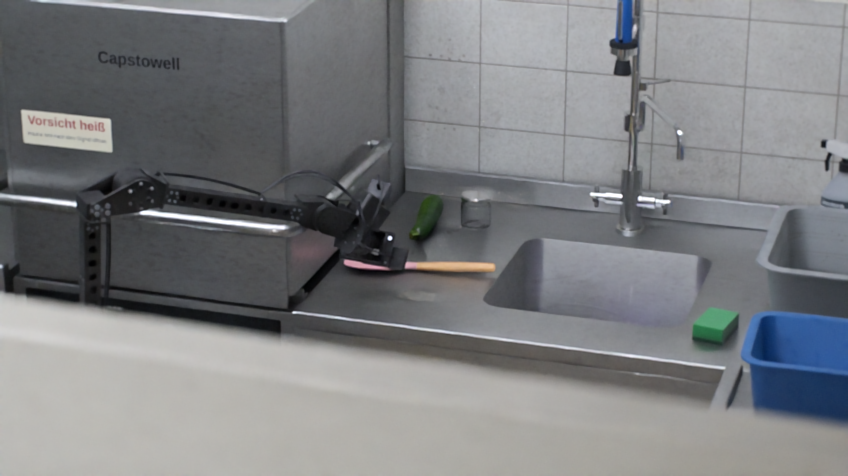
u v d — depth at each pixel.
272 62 3.854
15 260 4.202
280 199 3.842
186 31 3.889
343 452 0.999
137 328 1.049
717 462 0.928
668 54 4.352
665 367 3.784
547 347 3.847
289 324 4.042
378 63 4.385
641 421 0.947
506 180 4.561
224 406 1.015
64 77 4.010
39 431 1.062
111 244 4.113
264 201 3.794
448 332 3.904
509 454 0.966
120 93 3.983
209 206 3.746
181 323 4.118
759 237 4.370
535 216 4.493
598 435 0.945
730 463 0.926
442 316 3.972
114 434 1.045
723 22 4.290
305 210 3.840
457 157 4.594
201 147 3.968
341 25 4.123
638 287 4.338
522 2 4.415
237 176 3.965
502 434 0.963
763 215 4.398
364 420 0.988
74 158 4.069
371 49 4.328
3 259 4.259
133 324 1.053
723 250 4.299
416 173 4.625
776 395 3.463
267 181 3.948
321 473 1.008
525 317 3.967
